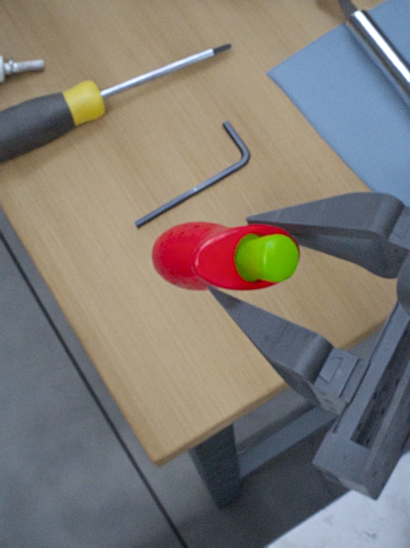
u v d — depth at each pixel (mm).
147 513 1363
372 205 415
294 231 446
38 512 1364
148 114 667
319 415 1233
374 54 662
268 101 669
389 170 651
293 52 681
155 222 642
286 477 1376
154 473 1381
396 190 646
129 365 611
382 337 401
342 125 662
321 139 659
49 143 661
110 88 659
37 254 636
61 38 688
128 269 632
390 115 664
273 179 650
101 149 659
